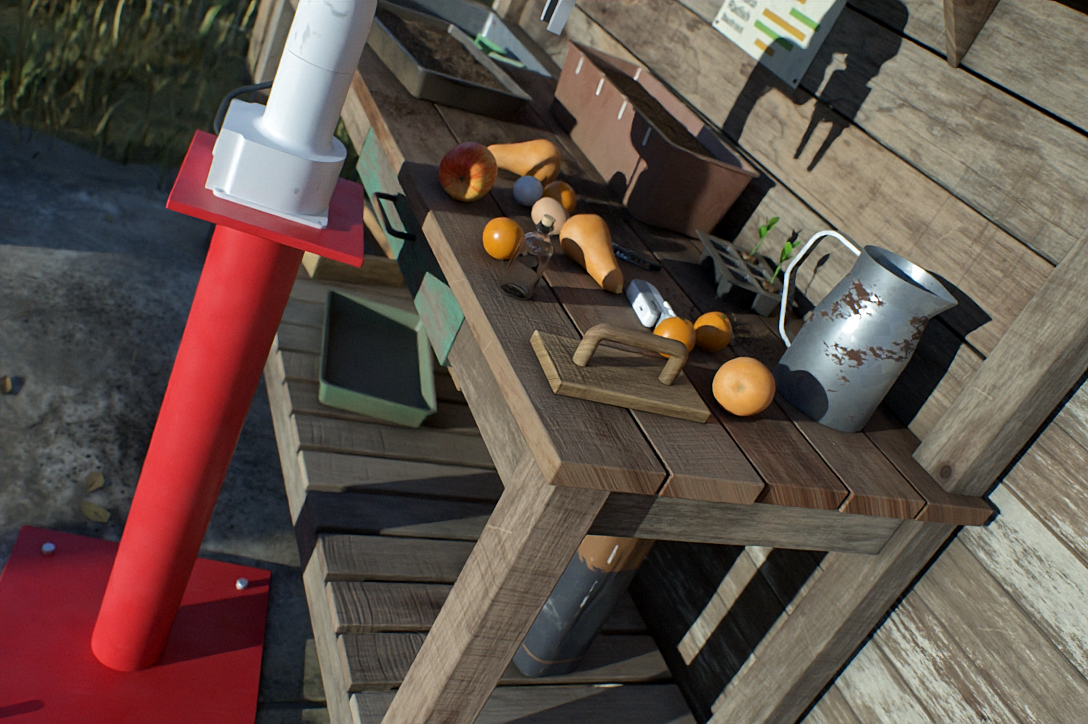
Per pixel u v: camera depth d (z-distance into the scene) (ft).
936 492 3.753
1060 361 3.527
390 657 4.494
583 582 4.437
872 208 4.549
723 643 5.156
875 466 3.711
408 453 5.869
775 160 5.184
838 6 4.955
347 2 3.296
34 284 7.111
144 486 4.294
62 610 4.909
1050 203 3.778
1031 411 3.658
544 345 3.256
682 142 5.292
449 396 6.606
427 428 6.222
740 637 5.055
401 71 5.286
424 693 3.501
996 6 4.139
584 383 3.149
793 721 4.528
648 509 3.313
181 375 4.004
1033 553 3.773
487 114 5.449
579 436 2.963
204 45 12.771
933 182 4.280
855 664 4.406
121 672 4.761
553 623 4.570
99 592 5.091
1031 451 3.848
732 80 5.612
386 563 4.999
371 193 5.024
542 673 4.724
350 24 3.345
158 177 9.893
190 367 3.962
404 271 4.440
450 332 3.894
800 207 4.963
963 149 4.165
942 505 3.686
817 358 3.780
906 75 4.503
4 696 4.414
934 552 4.041
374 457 5.767
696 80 5.916
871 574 4.037
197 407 4.026
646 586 5.791
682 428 3.294
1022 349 3.617
